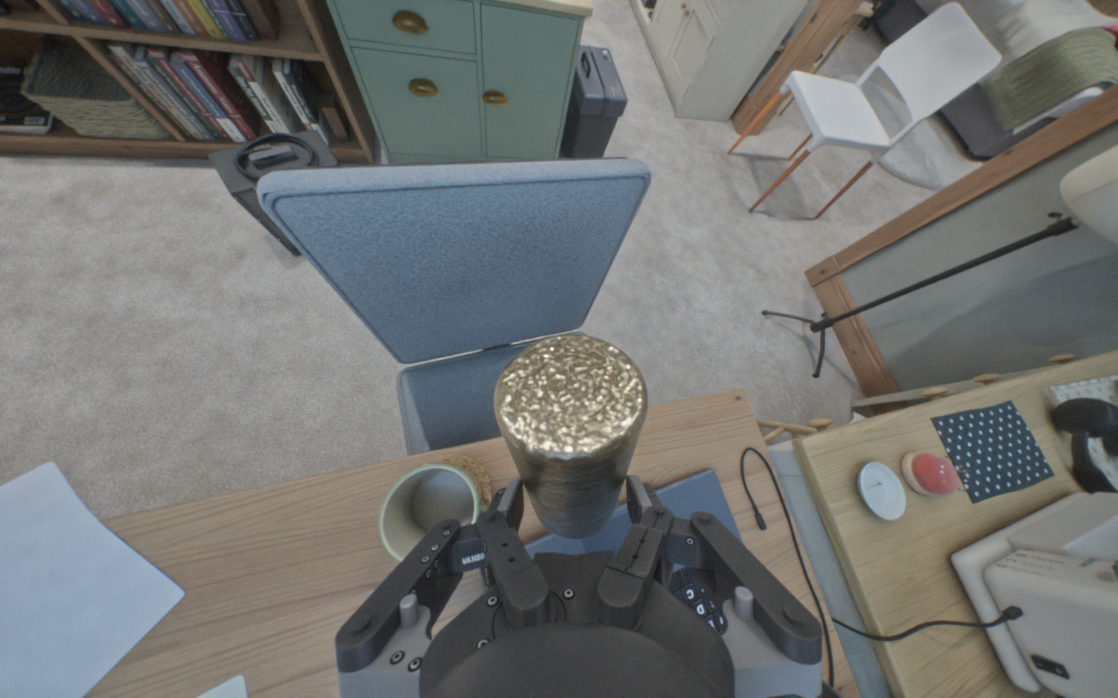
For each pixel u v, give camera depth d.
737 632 0.089
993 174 1.063
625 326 1.348
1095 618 0.355
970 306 1.167
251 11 0.867
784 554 0.421
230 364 0.982
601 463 0.117
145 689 0.263
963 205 1.149
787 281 1.660
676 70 1.836
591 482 0.131
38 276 0.946
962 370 1.209
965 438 0.563
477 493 0.277
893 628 0.422
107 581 0.277
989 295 1.120
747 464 0.452
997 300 1.104
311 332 1.064
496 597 0.096
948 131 2.704
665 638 0.081
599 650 0.054
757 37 1.577
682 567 0.373
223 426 0.928
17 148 1.025
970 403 0.597
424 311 0.479
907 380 1.372
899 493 0.479
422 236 0.349
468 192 0.326
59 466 0.824
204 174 1.157
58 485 0.300
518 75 1.117
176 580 0.287
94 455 0.845
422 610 0.100
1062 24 2.135
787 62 1.648
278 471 0.922
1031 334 1.046
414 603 0.095
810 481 0.483
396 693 0.082
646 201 1.620
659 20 1.925
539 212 0.368
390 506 0.268
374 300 0.422
